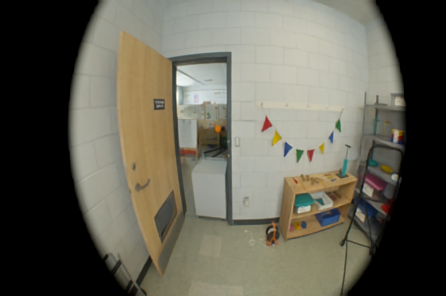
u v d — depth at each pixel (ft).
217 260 3.967
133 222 2.883
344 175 4.573
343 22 4.329
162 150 4.104
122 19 2.300
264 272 3.489
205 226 5.530
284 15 4.453
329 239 4.109
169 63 4.455
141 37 3.323
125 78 2.248
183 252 4.076
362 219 3.781
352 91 4.789
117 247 1.980
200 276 3.297
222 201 5.616
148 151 3.268
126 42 2.106
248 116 5.017
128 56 2.256
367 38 4.230
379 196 3.420
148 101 3.270
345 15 4.260
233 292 2.880
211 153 15.283
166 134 4.428
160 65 3.814
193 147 10.278
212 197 5.611
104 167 2.099
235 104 4.960
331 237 4.163
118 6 2.009
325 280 2.607
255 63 4.754
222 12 4.466
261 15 4.469
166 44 4.631
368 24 3.897
